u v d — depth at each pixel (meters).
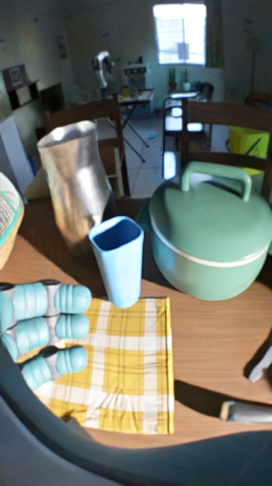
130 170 2.288
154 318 0.285
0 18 1.482
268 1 1.952
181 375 0.231
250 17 2.327
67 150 0.260
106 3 2.668
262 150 1.816
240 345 0.241
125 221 0.287
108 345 0.266
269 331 0.243
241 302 0.282
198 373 0.229
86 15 2.845
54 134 0.317
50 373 0.099
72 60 3.500
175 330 0.272
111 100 0.830
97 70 1.816
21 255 0.412
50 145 0.317
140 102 1.795
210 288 0.244
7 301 0.076
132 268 0.260
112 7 2.721
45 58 2.676
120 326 0.283
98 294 0.326
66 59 3.329
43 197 0.641
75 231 0.331
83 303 0.102
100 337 0.275
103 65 3.543
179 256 0.243
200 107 0.630
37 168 2.841
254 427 0.171
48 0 2.250
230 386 0.210
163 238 0.251
